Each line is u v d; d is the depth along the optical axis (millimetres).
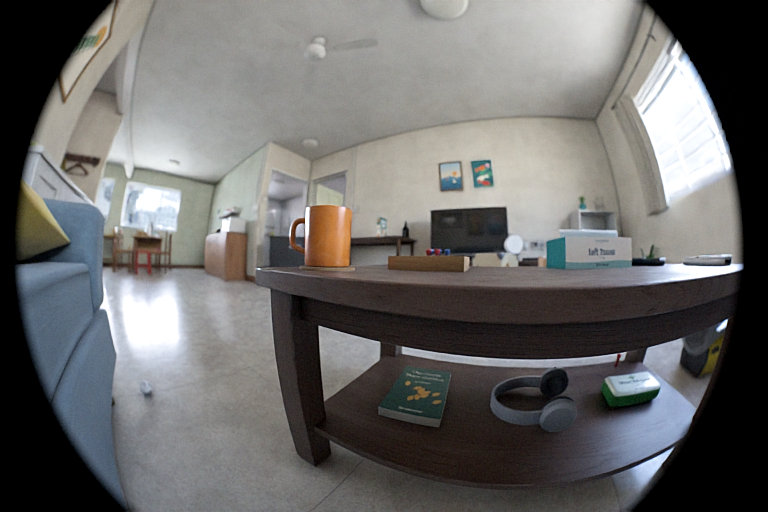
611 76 669
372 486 223
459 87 1904
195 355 592
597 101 1164
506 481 122
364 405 367
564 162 1879
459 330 185
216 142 2778
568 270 272
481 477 146
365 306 193
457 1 726
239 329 1017
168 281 2007
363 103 2374
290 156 3606
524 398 313
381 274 262
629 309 74
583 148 1693
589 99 1223
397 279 202
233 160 3625
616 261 249
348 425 298
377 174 3294
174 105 1464
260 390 515
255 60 1338
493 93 1865
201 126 2184
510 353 158
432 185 2835
